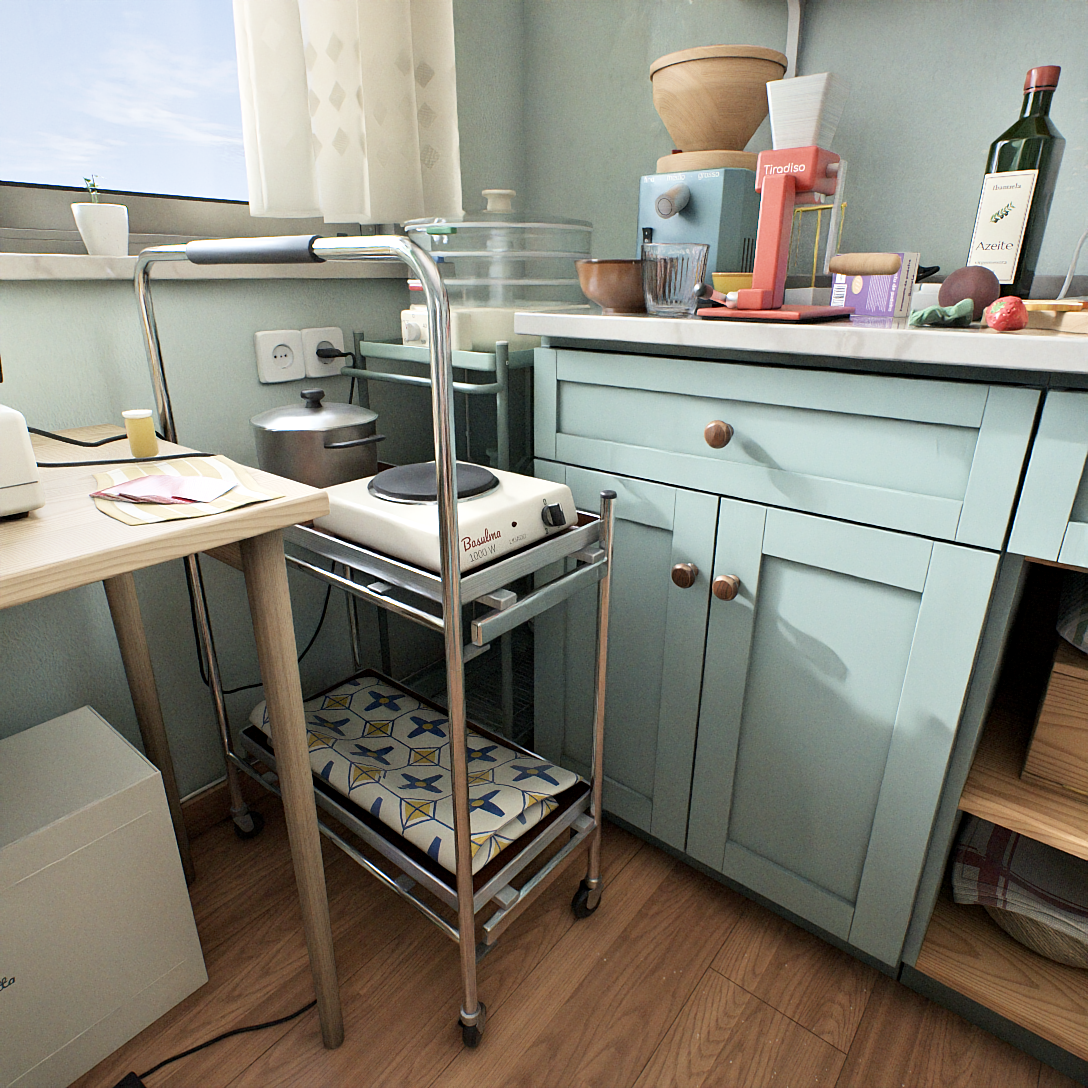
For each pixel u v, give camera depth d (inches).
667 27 48.62
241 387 44.27
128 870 33.46
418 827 35.72
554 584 31.42
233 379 43.75
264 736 46.32
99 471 27.95
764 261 30.71
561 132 55.97
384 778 39.26
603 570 34.33
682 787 41.25
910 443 28.78
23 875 29.82
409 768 41.64
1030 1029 32.67
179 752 46.62
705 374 33.31
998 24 37.72
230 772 45.97
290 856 46.87
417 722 46.26
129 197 40.92
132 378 39.26
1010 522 27.63
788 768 36.67
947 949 35.89
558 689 45.72
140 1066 34.44
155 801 33.74
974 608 28.65
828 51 42.98
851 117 43.16
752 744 37.69
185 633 45.07
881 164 42.84
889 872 34.28
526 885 36.13
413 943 40.81
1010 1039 35.48
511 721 47.87
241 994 37.89
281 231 48.44
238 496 24.66
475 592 28.31
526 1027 36.29
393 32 44.24
